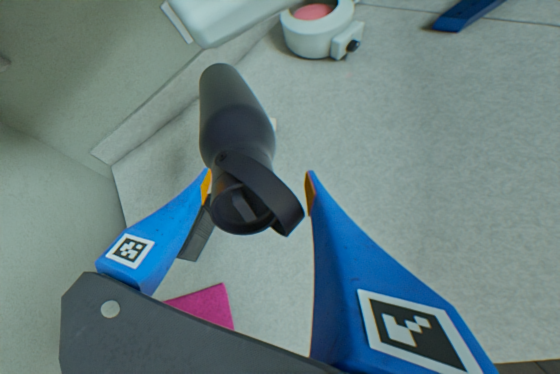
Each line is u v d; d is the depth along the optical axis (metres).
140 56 0.355
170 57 0.343
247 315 0.148
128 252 0.071
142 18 0.294
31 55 0.378
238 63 0.287
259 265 0.170
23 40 0.354
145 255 0.066
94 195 0.558
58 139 0.548
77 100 0.453
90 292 0.058
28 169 0.464
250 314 0.144
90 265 0.399
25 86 0.433
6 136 0.488
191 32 0.081
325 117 0.105
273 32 0.189
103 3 0.286
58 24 0.326
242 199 0.076
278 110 0.195
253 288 0.162
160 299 0.303
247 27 0.056
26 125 0.517
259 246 0.183
